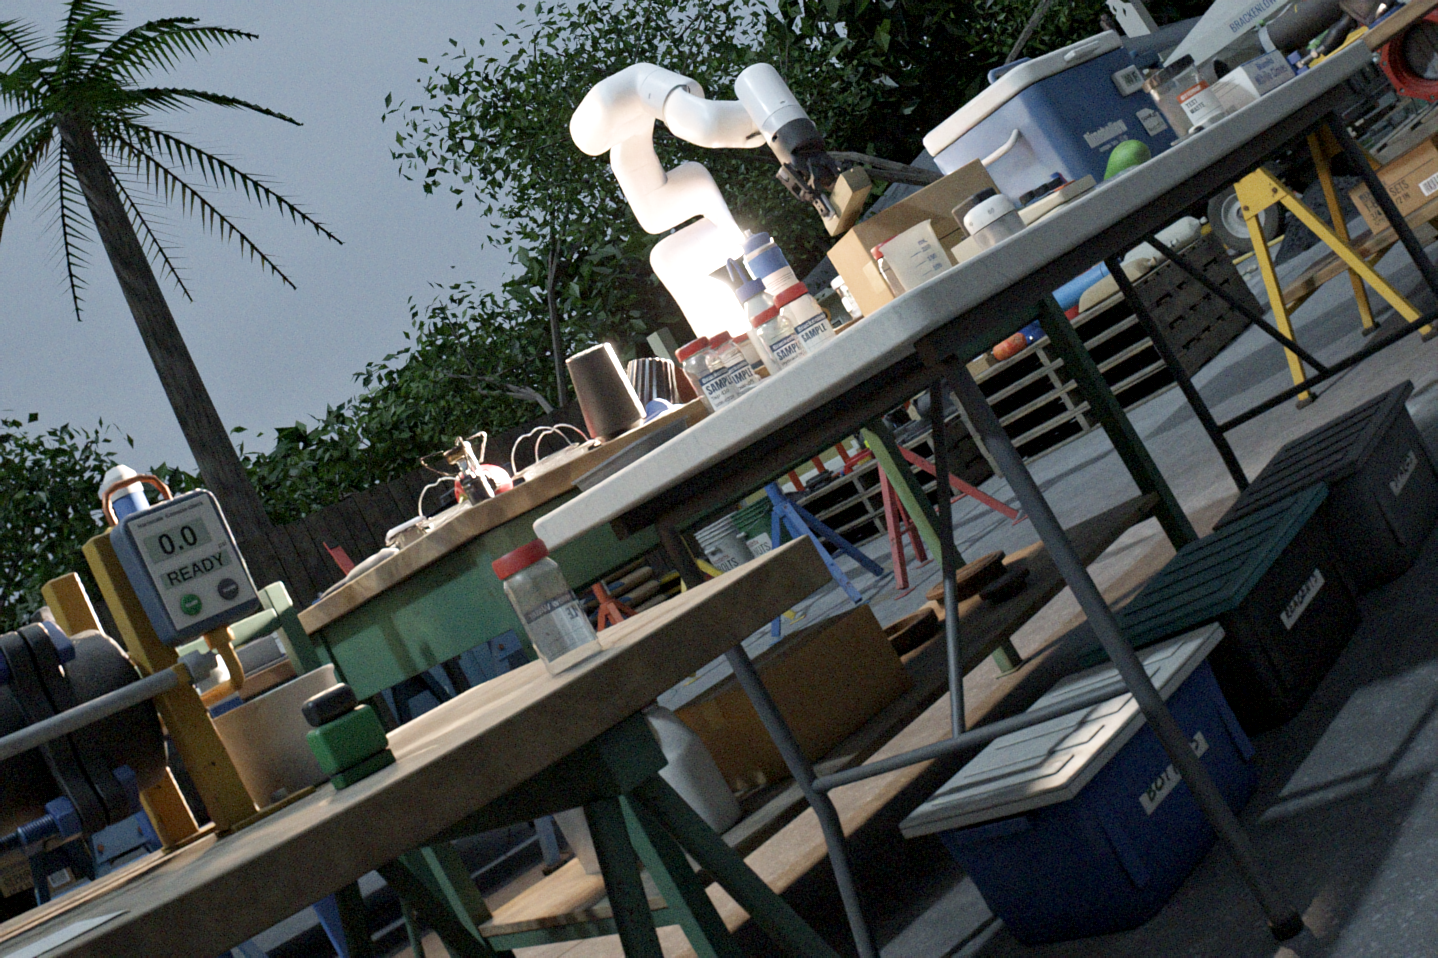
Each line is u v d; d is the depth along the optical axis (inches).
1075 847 57.47
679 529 82.73
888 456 125.50
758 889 40.33
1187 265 91.20
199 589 44.79
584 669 40.56
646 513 71.49
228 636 44.73
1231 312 269.86
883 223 86.22
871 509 302.84
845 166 90.47
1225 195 469.58
